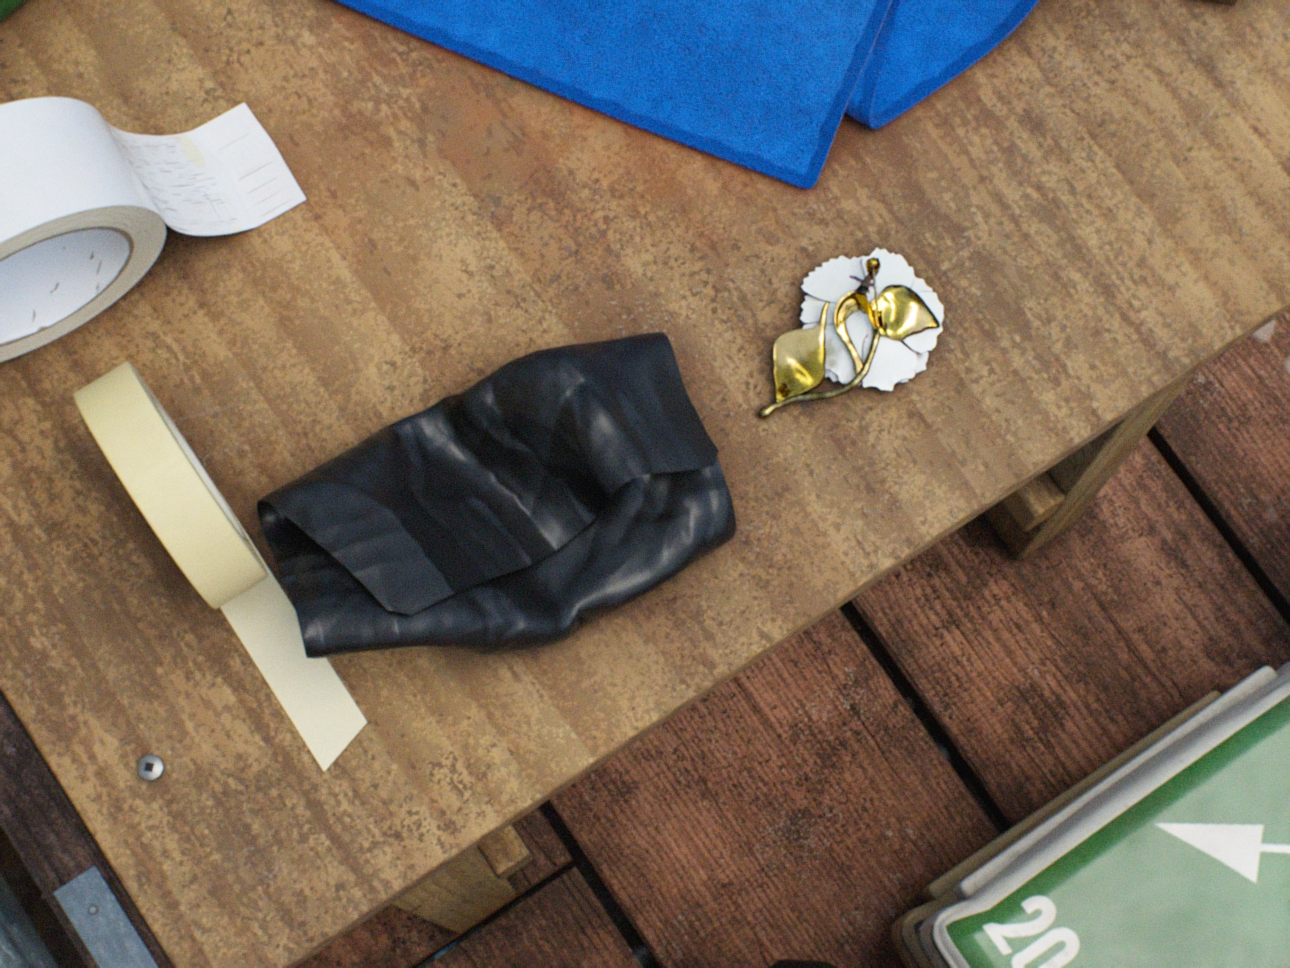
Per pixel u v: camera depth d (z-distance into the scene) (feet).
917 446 2.545
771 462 2.542
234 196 2.606
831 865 5.042
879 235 2.598
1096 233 2.597
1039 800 5.071
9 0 2.624
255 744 2.478
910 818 5.062
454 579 2.398
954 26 2.639
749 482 2.537
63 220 2.327
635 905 5.026
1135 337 2.571
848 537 2.523
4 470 2.545
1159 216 2.601
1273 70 2.639
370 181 2.616
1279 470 5.229
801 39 2.601
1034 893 4.234
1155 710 5.113
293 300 2.586
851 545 2.521
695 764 5.091
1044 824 4.399
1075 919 4.220
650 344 2.521
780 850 5.049
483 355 2.570
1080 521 5.206
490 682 2.491
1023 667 5.135
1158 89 2.634
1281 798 4.266
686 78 2.616
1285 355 5.288
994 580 5.178
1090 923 4.218
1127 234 2.597
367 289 2.588
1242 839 4.250
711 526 2.475
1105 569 5.182
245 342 2.575
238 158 2.621
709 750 5.098
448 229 2.603
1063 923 4.218
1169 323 2.574
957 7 2.642
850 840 5.053
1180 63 2.641
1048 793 5.074
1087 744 5.097
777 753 5.095
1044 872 4.251
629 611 2.507
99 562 2.522
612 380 2.476
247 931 2.435
